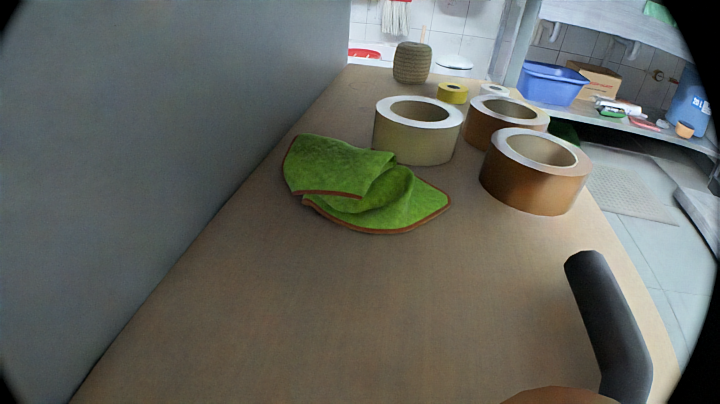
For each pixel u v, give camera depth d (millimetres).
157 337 194
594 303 190
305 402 171
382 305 225
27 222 127
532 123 389
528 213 320
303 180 304
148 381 172
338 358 192
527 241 286
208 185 273
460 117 386
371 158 302
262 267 246
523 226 303
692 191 1236
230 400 169
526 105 444
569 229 302
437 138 364
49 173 134
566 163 338
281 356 191
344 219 292
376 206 301
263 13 308
